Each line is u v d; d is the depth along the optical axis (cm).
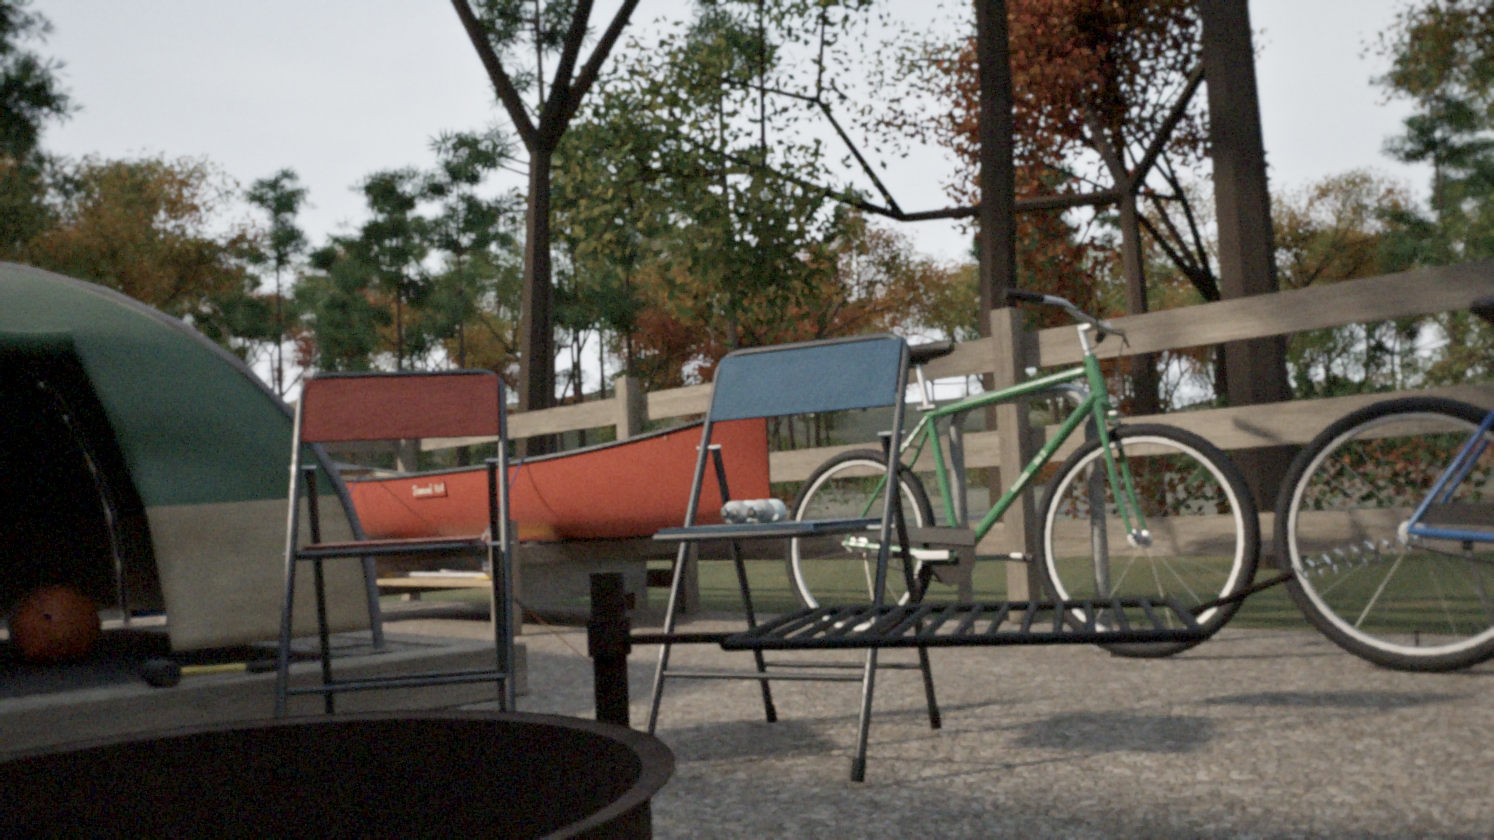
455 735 147.5
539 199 1123.7
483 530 541.3
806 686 312.4
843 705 279.5
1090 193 1654.8
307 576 310.1
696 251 1272.9
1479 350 3987.3
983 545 464.0
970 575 391.2
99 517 459.7
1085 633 111.8
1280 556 304.9
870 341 237.2
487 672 263.1
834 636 123.7
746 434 458.6
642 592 604.2
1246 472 698.2
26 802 132.9
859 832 169.6
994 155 1151.4
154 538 291.5
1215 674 296.4
